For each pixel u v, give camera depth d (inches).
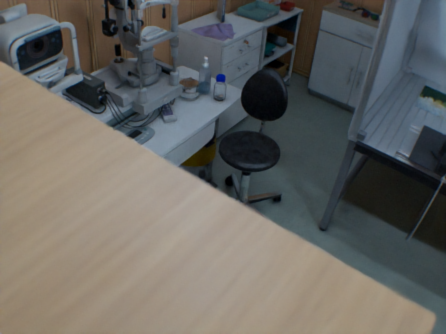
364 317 4.33
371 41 112.43
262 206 97.22
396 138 73.99
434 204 100.22
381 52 60.96
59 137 6.62
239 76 106.14
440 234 91.99
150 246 5.01
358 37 114.52
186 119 79.68
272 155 79.00
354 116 70.81
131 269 4.73
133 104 72.22
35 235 5.01
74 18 74.76
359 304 4.47
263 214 95.23
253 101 81.89
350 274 4.80
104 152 6.37
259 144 81.36
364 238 90.60
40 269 4.61
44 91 7.76
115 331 4.09
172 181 5.94
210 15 106.92
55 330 4.02
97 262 4.77
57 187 5.71
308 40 141.54
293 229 92.04
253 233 5.26
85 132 6.75
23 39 48.86
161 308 4.35
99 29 81.51
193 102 84.63
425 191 104.06
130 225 5.26
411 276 82.30
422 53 93.58
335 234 91.31
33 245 4.88
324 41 122.87
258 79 79.47
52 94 7.68
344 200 100.05
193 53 100.60
